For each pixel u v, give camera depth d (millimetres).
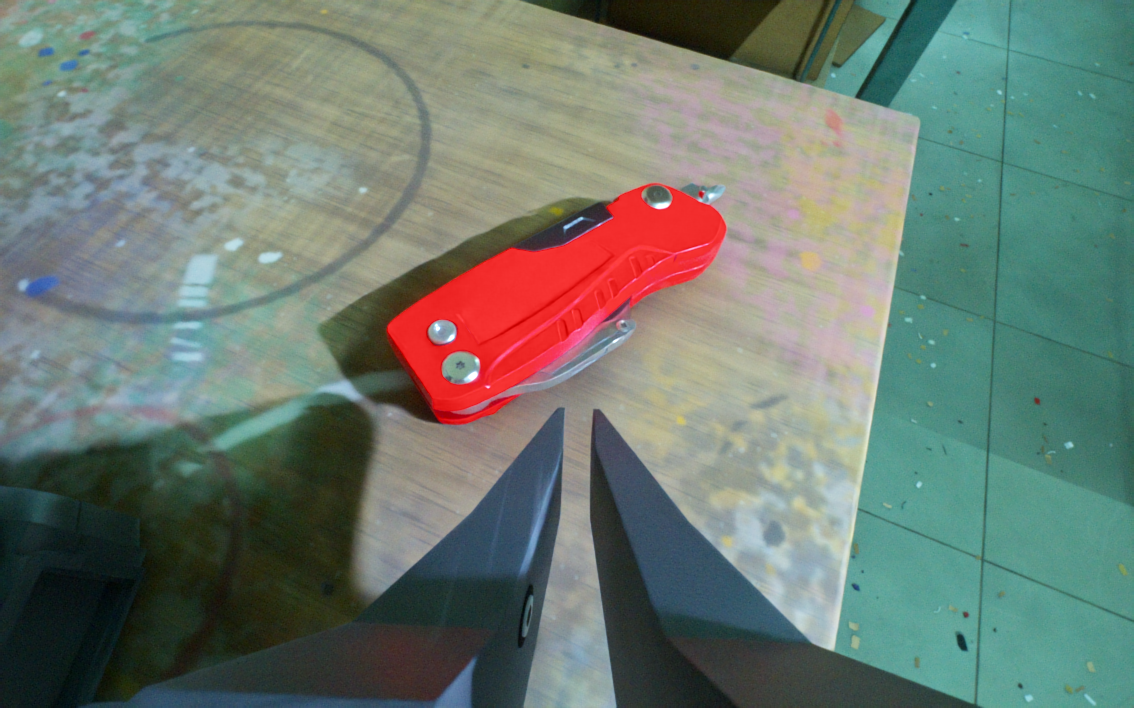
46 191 202
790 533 154
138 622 137
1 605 100
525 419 167
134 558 134
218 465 157
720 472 162
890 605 946
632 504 82
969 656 914
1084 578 981
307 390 169
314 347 176
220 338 176
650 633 65
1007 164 1488
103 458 156
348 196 207
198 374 170
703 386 175
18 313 178
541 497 83
